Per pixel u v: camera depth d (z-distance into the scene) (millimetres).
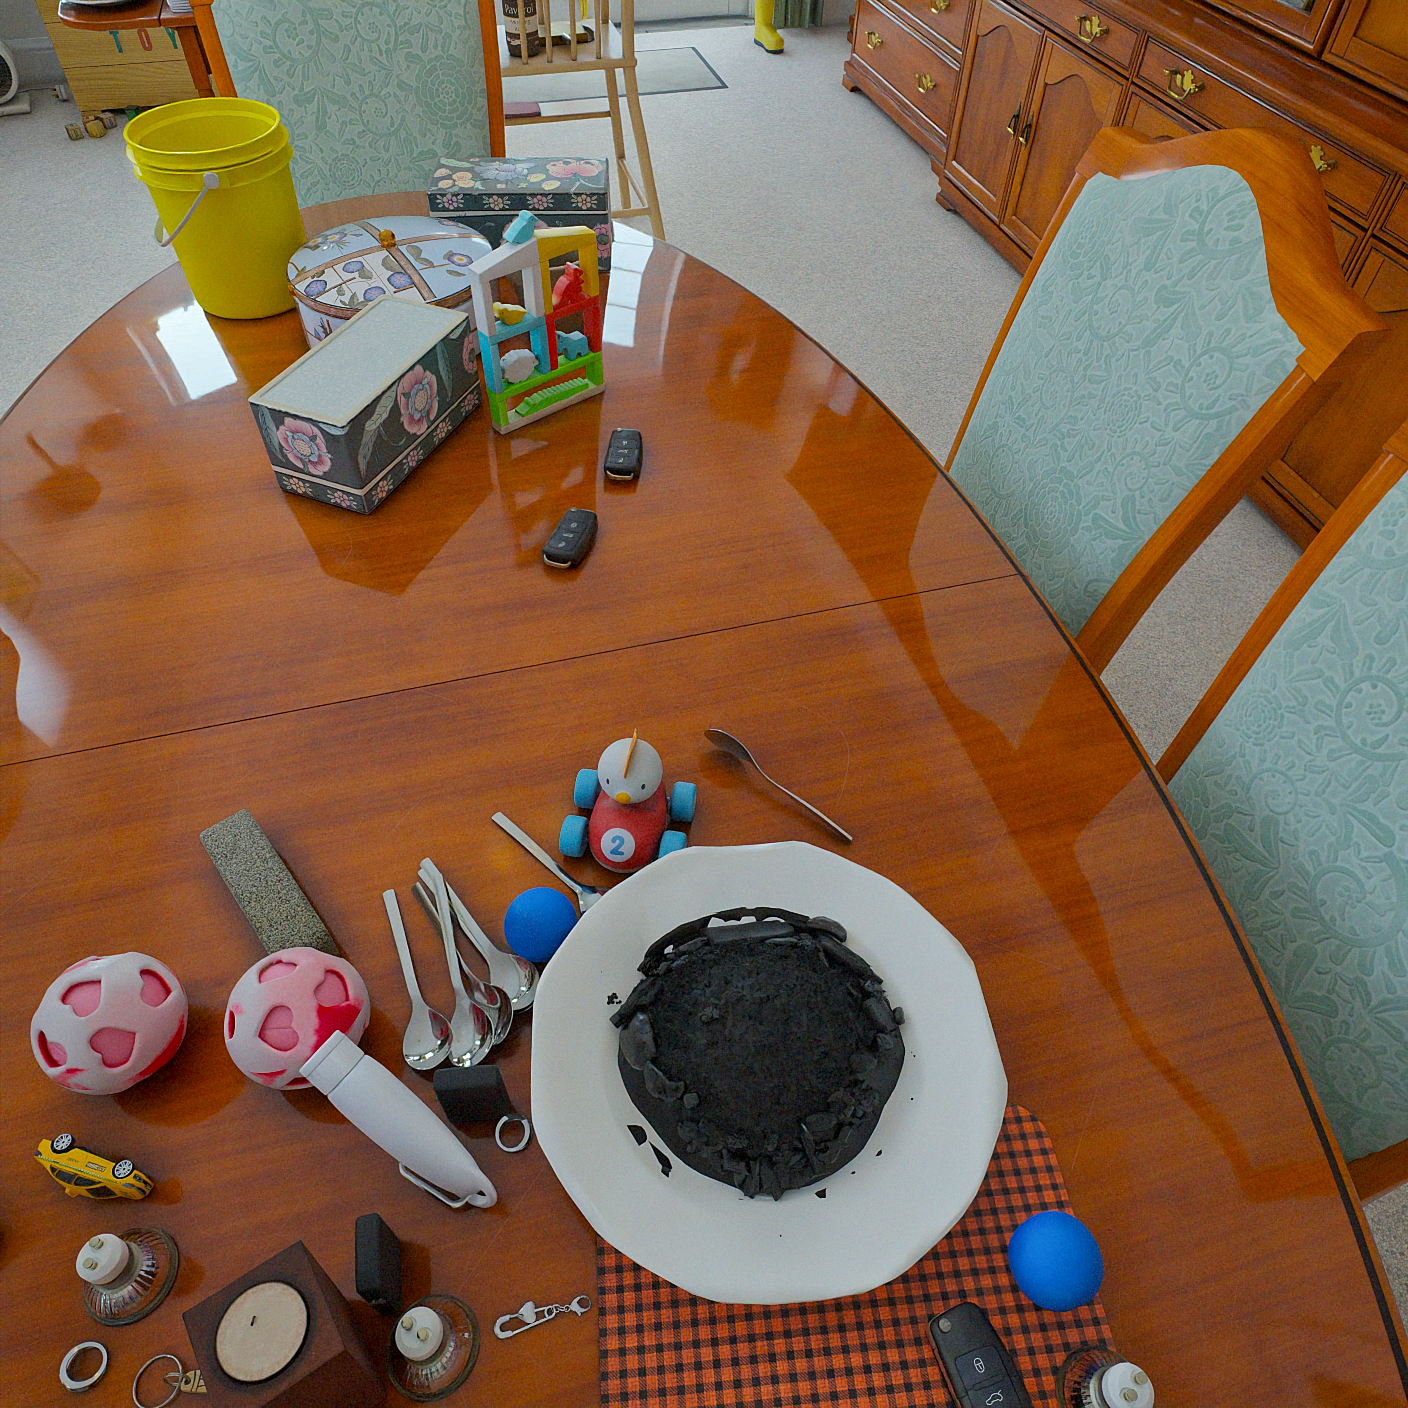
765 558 984
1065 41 2521
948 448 2389
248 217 1181
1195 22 2167
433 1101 639
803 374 1203
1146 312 990
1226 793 900
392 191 1632
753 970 645
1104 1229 596
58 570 960
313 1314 461
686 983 646
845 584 961
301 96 1535
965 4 3086
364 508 1011
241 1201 599
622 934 681
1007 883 749
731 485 1060
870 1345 554
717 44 4281
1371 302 1849
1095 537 1050
